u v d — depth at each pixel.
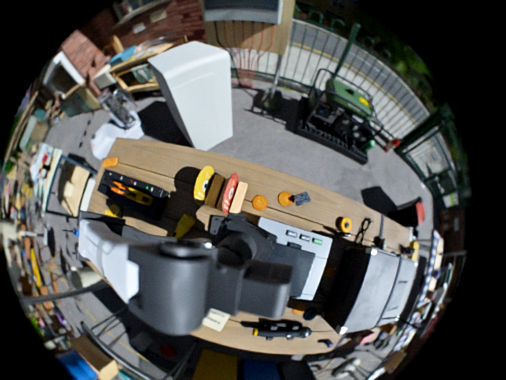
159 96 1.578
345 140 1.207
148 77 1.068
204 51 0.520
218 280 0.130
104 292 1.104
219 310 0.122
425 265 0.877
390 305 0.242
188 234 0.479
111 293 1.105
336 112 0.936
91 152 1.485
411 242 0.416
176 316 0.084
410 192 1.175
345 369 0.644
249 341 0.394
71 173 1.173
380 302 0.256
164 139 1.406
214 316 0.420
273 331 0.366
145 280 0.090
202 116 0.890
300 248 0.395
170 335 1.019
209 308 0.127
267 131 1.370
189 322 0.089
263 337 0.396
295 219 0.474
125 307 0.998
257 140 1.352
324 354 0.874
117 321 1.028
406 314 0.735
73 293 0.374
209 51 0.518
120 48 0.793
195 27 0.749
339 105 0.866
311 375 0.602
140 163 0.540
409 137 0.900
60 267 1.149
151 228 0.487
